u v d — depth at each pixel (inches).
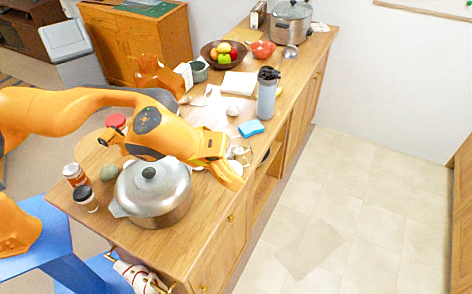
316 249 73.89
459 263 61.59
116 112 112.46
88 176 45.11
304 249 73.98
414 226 77.42
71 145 100.80
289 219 79.88
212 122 53.04
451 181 87.11
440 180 87.47
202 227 38.90
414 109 84.10
